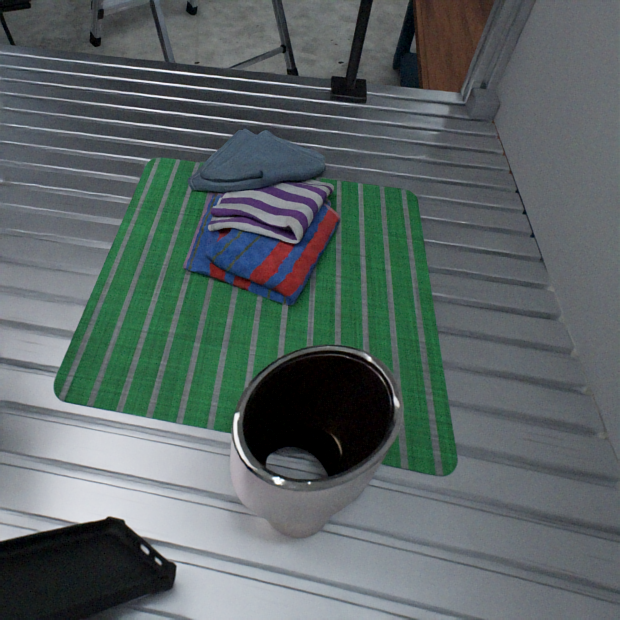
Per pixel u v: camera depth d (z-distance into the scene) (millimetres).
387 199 717
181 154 783
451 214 700
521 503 456
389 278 620
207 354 546
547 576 430
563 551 433
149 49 2538
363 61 2481
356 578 416
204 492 457
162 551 436
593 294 541
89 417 501
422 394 519
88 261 635
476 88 862
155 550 402
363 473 317
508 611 405
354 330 569
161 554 434
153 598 405
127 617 406
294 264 592
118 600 347
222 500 462
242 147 785
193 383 523
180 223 679
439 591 412
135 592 356
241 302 593
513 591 413
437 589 412
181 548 430
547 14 717
